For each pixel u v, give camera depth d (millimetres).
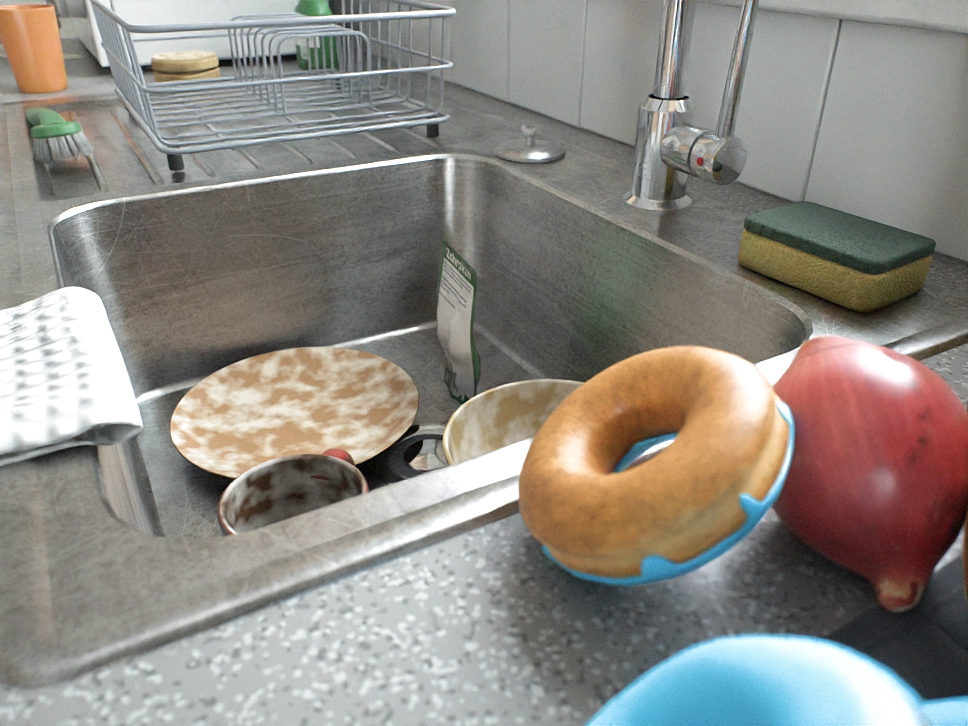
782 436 238
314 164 710
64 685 229
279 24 668
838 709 128
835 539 249
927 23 467
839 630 246
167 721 219
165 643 241
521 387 577
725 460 224
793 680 141
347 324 761
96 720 219
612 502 231
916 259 445
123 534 282
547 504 250
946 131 501
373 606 255
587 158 730
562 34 830
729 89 512
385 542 276
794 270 468
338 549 273
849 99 555
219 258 676
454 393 680
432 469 591
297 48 1150
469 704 224
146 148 782
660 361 276
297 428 632
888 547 242
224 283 687
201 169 717
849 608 255
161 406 672
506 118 888
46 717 220
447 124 879
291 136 721
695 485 222
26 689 227
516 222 705
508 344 760
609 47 769
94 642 237
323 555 270
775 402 247
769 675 146
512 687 229
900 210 542
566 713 221
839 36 550
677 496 222
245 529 444
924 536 239
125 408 341
